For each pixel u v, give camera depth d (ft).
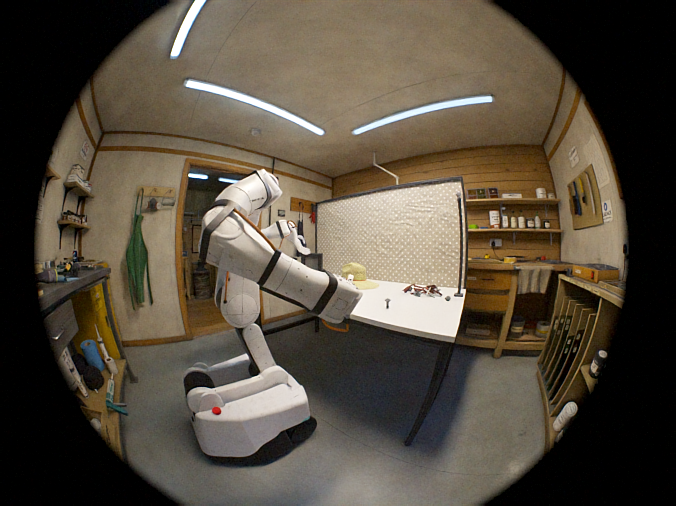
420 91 3.142
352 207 5.689
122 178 2.802
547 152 2.519
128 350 2.621
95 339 1.191
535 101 1.297
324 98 3.866
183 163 4.547
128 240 3.272
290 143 6.317
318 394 3.311
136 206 3.319
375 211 5.118
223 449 1.095
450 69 2.049
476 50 1.121
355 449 1.745
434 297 3.007
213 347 4.716
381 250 5.011
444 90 2.829
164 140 3.766
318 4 0.927
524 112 2.001
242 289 2.011
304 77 3.019
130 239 3.332
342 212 5.979
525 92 1.310
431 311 2.351
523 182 3.829
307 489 0.873
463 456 0.923
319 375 4.060
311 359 4.834
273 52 2.088
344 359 4.847
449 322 1.880
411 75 2.655
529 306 3.732
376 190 4.995
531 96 1.262
